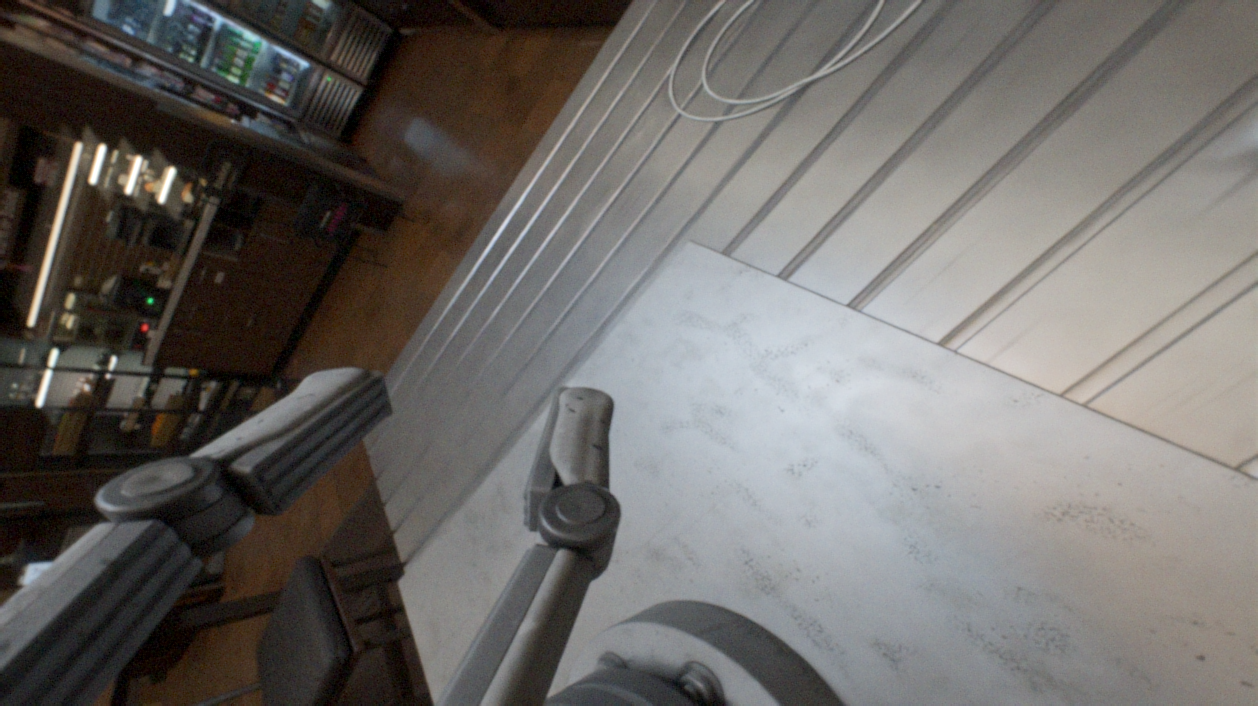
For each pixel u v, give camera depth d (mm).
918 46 298
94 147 2659
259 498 66
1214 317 180
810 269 297
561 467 69
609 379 369
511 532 401
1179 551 162
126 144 2236
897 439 227
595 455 73
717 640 224
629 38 505
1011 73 249
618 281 416
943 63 274
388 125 3908
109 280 3216
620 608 308
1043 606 180
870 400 239
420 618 460
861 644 215
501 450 481
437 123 3069
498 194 2204
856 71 311
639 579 304
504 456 463
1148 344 198
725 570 267
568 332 445
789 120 337
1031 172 231
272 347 3906
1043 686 175
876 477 228
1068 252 223
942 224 263
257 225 3181
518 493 409
